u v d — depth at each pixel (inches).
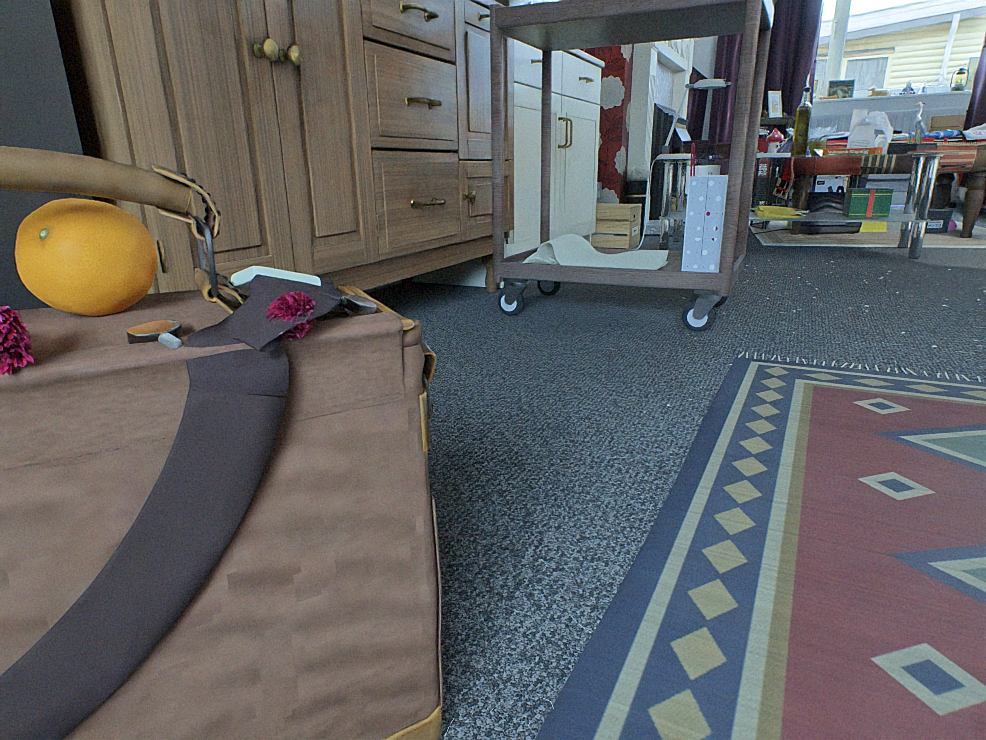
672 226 144.86
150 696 12.99
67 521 11.56
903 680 19.94
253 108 40.64
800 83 224.25
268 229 42.89
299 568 13.97
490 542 27.50
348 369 13.56
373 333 13.47
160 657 12.88
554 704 19.26
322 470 13.78
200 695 13.47
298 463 13.47
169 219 36.06
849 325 63.03
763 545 26.79
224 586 13.14
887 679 19.97
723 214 59.40
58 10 33.51
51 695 11.74
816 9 218.84
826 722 18.46
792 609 23.00
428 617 16.16
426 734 17.24
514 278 66.43
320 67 45.67
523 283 67.23
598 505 30.38
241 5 38.96
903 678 20.01
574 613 23.13
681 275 59.37
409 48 55.11
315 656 14.70
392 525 14.93
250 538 13.22
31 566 11.38
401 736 16.77
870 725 18.38
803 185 133.97
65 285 12.25
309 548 13.96
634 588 24.14
